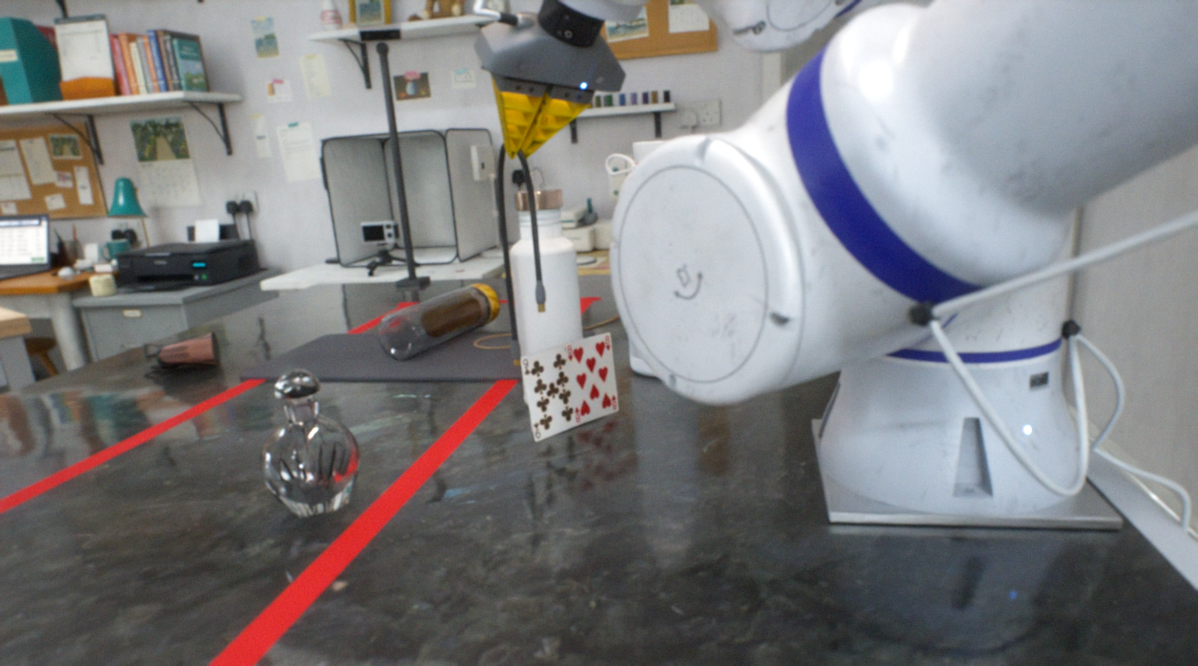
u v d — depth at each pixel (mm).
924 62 330
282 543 601
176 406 968
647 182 451
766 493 631
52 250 3312
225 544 605
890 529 561
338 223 2541
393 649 462
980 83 309
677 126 2655
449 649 459
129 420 925
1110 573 489
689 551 551
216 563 576
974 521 555
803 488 635
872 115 336
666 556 546
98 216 3219
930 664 419
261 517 647
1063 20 280
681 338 457
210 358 1113
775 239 382
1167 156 308
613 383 839
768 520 587
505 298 1520
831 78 353
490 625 480
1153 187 2027
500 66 600
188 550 599
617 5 564
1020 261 351
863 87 341
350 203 2609
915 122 331
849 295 383
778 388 436
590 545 568
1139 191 2102
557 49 607
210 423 895
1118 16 268
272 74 2894
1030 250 351
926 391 559
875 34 355
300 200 3017
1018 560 511
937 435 557
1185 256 1877
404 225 1722
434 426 837
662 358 476
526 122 671
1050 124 299
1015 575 494
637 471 690
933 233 337
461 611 497
